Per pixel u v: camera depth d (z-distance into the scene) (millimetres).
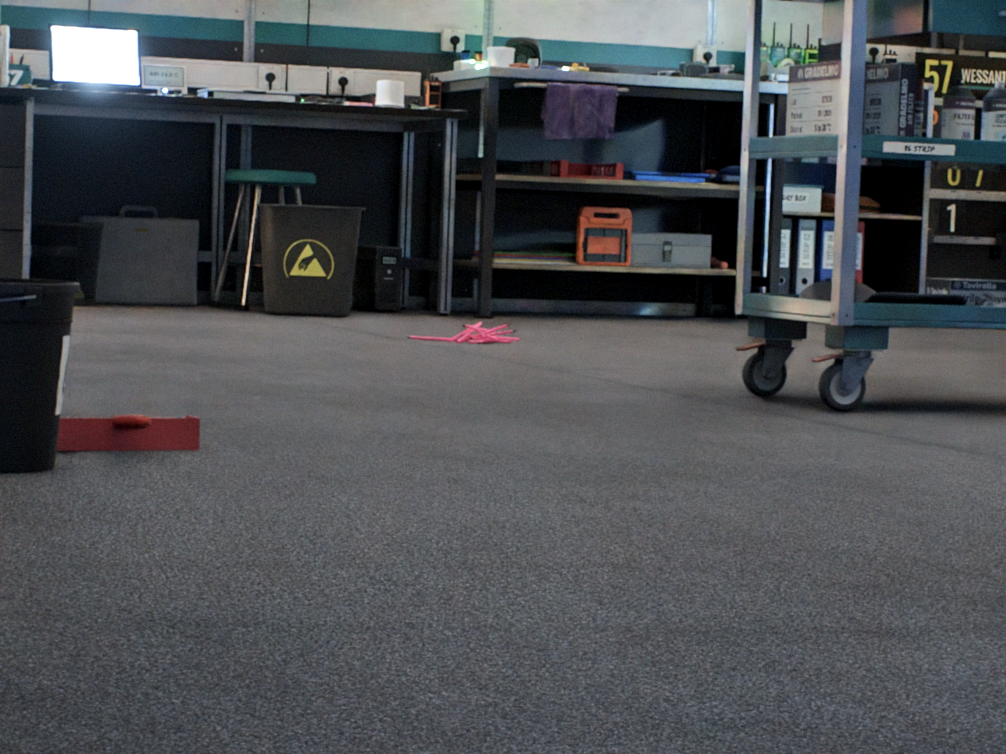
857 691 1951
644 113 9870
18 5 9034
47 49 9079
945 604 2430
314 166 9441
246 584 2389
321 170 9452
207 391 4891
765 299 5227
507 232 9716
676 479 3532
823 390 4967
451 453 3795
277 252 8569
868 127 5213
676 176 9452
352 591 2370
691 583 2508
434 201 9543
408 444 3918
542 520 2989
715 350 7286
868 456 4011
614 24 9802
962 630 2274
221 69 9243
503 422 4412
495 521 2961
